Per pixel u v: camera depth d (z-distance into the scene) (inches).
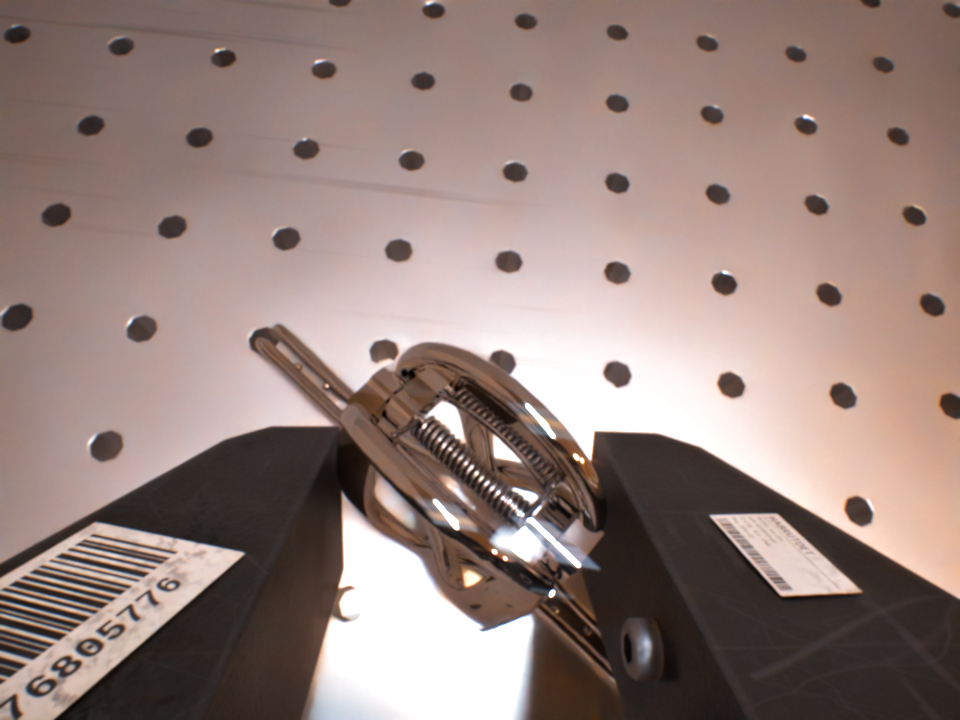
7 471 4.73
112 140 5.85
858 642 2.13
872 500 5.17
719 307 5.71
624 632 2.66
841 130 6.59
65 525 4.62
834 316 5.77
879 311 5.83
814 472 5.22
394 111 6.22
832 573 2.49
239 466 3.17
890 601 2.36
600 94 6.51
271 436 3.53
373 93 6.28
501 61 6.57
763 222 6.09
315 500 3.10
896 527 5.11
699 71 6.73
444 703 4.40
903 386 5.57
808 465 5.24
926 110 6.79
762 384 5.47
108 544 2.47
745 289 5.80
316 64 6.39
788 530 2.79
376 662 4.46
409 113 6.23
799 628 2.18
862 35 7.12
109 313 5.24
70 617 2.07
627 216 5.99
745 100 6.64
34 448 4.80
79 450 4.82
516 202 5.95
